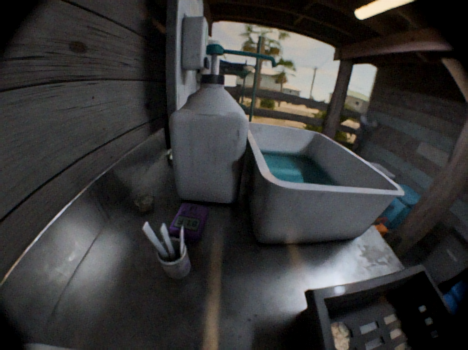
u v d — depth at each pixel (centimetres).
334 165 39.9
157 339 12.6
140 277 19.2
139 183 39.8
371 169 26.6
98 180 24.2
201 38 43.9
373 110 191.3
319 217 21.7
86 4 14.2
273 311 16.8
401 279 12.7
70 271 15.8
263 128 48.8
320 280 20.4
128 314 14.3
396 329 10.6
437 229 86.8
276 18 133.8
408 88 117.2
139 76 45.3
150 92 56.2
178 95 53.9
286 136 50.0
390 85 146.3
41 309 8.9
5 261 9.0
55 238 14.2
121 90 37.8
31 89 12.2
